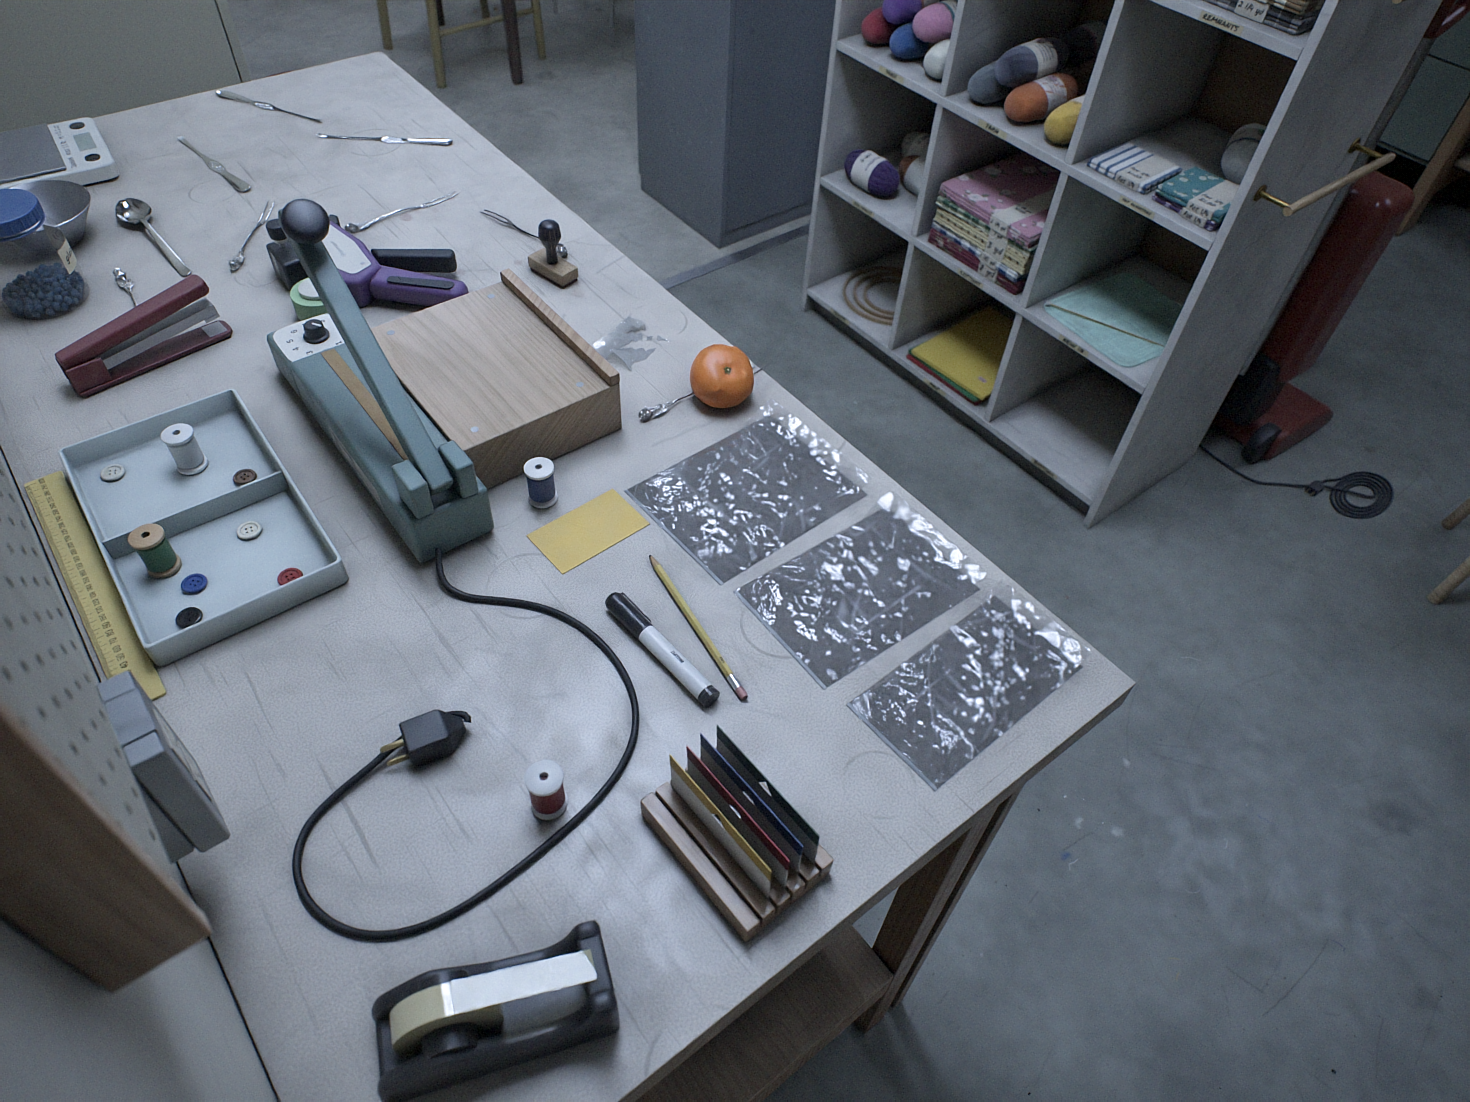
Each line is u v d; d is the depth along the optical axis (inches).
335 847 28.25
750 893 27.03
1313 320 83.31
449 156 54.40
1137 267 86.50
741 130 104.15
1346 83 61.65
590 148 127.70
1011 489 89.73
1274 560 85.43
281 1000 25.50
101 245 47.32
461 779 29.82
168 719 30.71
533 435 37.45
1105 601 81.53
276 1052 24.70
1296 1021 60.29
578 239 49.54
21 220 40.58
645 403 41.55
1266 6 58.10
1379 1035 59.97
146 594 33.69
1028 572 83.24
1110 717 74.11
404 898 27.38
